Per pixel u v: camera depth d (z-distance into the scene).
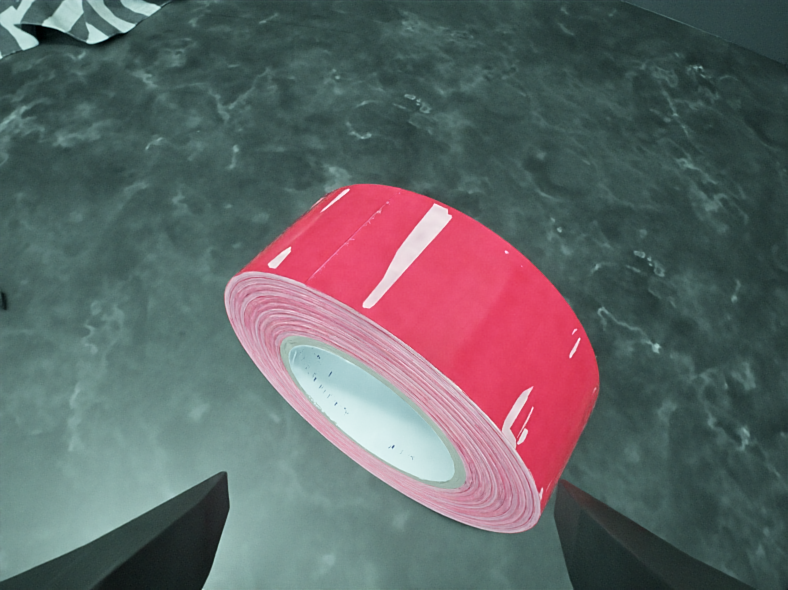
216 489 0.109
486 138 0.391
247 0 0.444
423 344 0.131
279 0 0.451
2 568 0.201
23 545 0.208
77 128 0.336
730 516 0.264
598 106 0.439
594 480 0.264
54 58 0.370
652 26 0.540
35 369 0.248
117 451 0.236
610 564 0.091
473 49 0.454
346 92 0.395
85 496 0.223
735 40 0.555
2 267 0.274
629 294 0.333
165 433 0.244
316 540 0.230
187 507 0.097
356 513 0.239
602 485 0.264
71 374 0.250
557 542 0.245
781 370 0.321
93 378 0.251
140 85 0.366
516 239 0.342
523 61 0.456
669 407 0.294
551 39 0.486
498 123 0.403
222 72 0.386
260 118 0.365
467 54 0.448
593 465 0.269
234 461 0.242
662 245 0.362
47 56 0.370
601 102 0.443
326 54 0.417
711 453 0.282
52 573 0.071
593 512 0.100
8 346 0.252
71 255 0.285
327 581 0.222
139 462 0.235
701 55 0.526
